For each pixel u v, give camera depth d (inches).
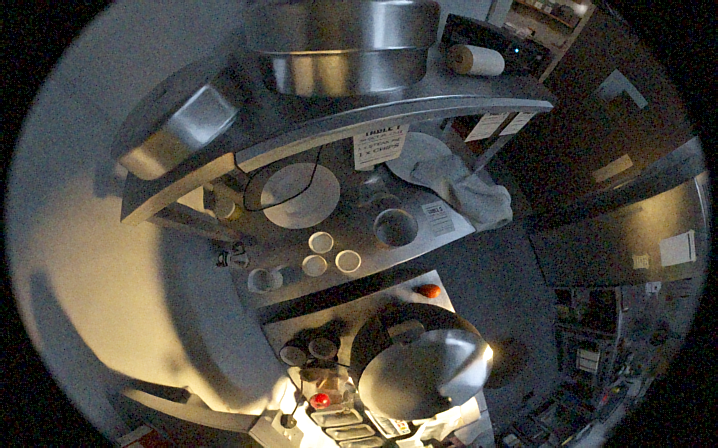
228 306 18.96
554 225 48.27
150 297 9.16
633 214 15.65
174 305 11.34
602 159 20.26
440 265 58.49
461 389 9.20
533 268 56.78
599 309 34.35
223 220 24.37
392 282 27.13
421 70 7.31
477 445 11.17
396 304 23.15
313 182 25.37
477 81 8.26
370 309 23.03
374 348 12.43
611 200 27.18
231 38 7.75
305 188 24.65
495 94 7.94
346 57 5.33
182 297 12.81
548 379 39.38
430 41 5.21
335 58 5.35
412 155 26.44
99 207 6.26
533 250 58.72
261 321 23.85
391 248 16.93
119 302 5.95
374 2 2.77
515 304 53.43
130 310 6.60
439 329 12.09
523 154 45.56
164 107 4.58
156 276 10.82
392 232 19.28
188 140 6.03
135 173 5.79
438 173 24.16
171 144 5.51
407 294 23.48
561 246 43.88
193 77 5.17
